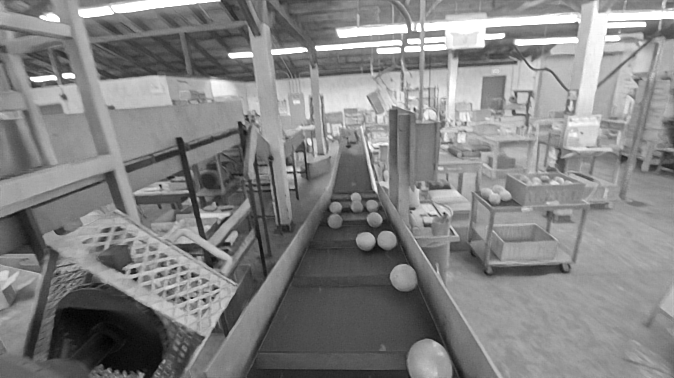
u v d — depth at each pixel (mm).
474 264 2892
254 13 2901
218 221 2345
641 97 3762
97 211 2759
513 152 7390
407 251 1101
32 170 803
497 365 1823
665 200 3996
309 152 7864
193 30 7403
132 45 8212
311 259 1057
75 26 705
